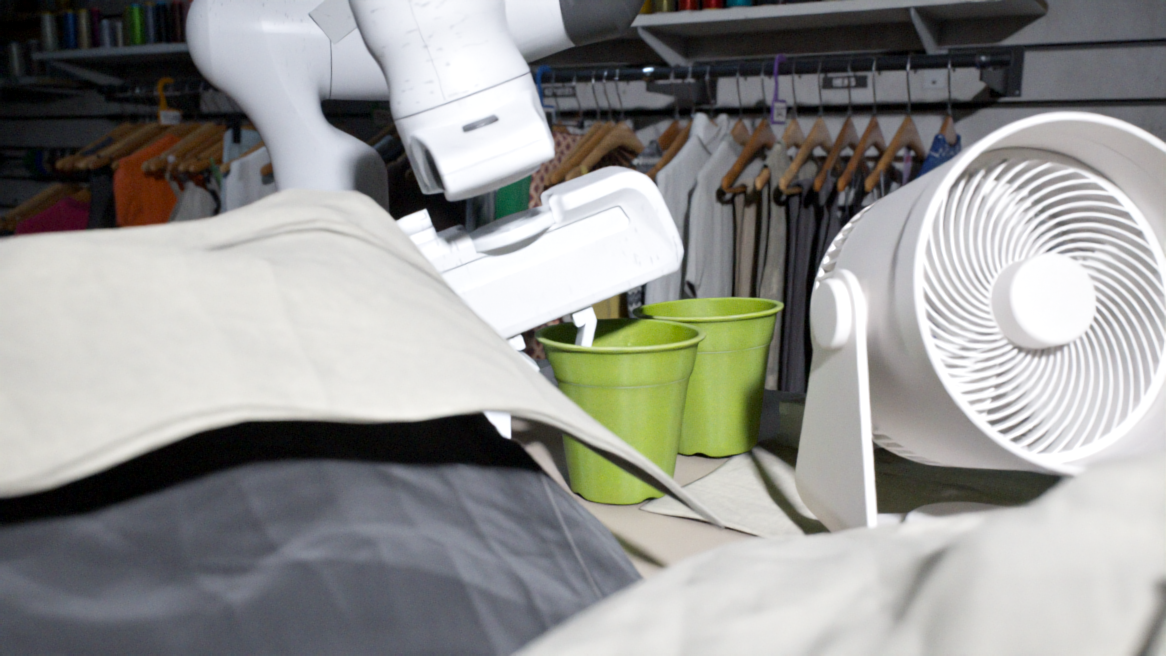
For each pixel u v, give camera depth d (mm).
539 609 381
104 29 2792
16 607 244
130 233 398
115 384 291
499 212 1876
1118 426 530
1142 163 518
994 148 534
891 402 535
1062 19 1817
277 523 332
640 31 1983
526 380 413
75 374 289
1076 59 1815
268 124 967
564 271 621
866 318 528
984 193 547
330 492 356
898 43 1962
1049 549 203
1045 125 500
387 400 340
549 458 763
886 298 505
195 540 313
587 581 433
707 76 1854
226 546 316
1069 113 494
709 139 1855
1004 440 469
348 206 458
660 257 632
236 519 326
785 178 1621
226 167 2269
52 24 2920
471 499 419
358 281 385
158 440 285
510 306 619
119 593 281
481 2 560
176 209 2459
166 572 298
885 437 589
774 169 1693
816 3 1792
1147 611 169
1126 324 538
